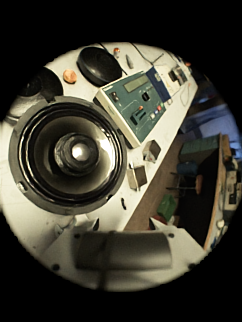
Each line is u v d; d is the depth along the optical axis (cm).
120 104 23.6
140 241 7.4
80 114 15.5
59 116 13.8
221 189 105.4
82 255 6.7
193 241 8.7
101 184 16.5
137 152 32.1
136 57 38.3
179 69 58.8
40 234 16.5
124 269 6.3
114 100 22.5
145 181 28.6
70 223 19.2
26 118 10.8
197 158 183.0
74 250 8.2
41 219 16.9
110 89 22.4
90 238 7.8
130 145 28.1
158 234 8.0
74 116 15.2
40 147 12.6
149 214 143.7
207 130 255.1
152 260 6.4
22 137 10.8
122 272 6.2
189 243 8.5
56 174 13.8
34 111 11.4
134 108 26.2
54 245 8.6
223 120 215.1
